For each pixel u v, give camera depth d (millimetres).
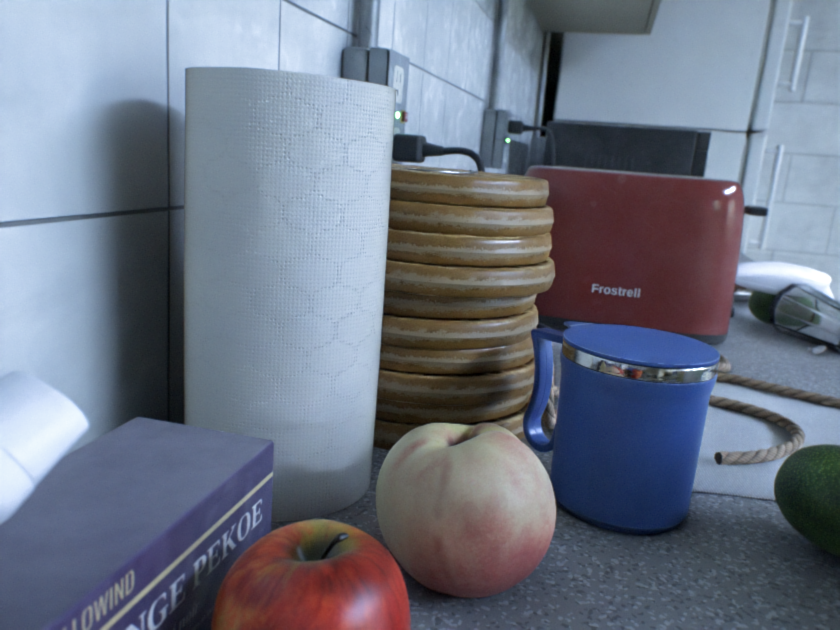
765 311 993
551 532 331
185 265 391
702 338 842
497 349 496
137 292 430
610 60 2436
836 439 584
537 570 366
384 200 393
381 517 337
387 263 463
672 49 2385
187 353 397
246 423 380
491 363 494
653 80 2416
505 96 1742
